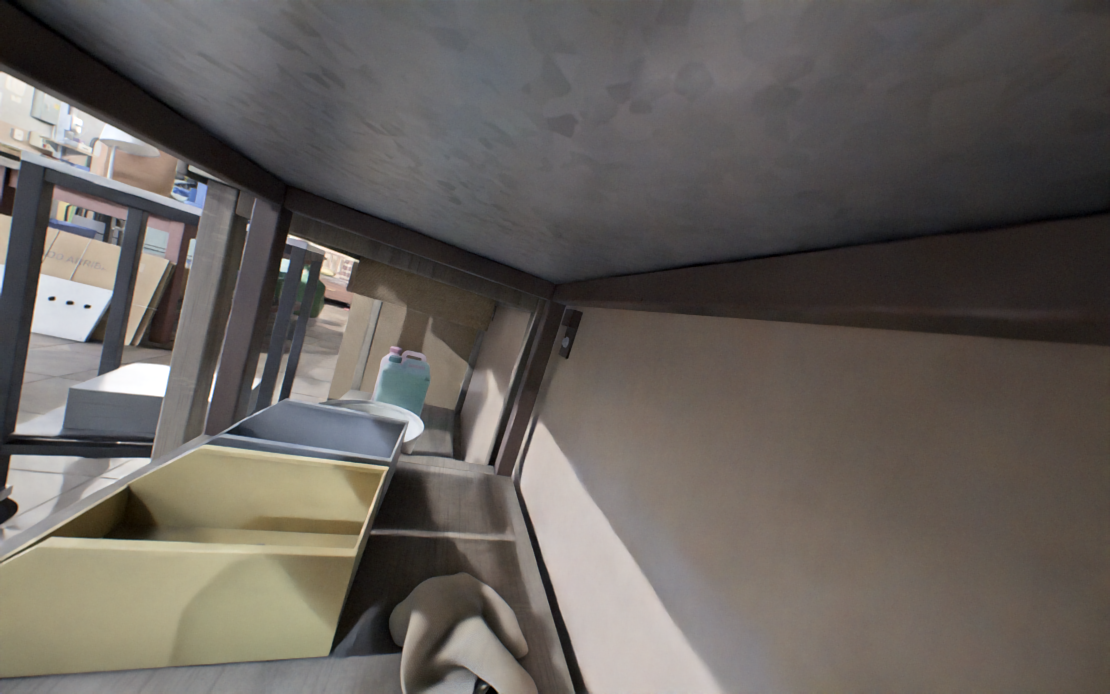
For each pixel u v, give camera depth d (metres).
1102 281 0.077
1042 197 0.082
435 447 1.165
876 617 0.126
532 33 0.081
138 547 0.180
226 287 0.456
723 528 0.193
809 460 0.161
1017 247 0.090
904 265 0.112
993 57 0.057
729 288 0.183
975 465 0.113
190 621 0.194
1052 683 0.091
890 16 0.056
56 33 0.169
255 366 0.438
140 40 0.150
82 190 0.610
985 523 0.108
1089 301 0.078
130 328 1.613
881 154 0.084
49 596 0.171
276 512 0.303
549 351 0.536
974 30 0.054
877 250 0.121
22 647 0.171
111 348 0.869
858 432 0.146
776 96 0.077
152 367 0.883
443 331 1.615
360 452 0.441
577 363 0.464
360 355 1.444
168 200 0.664
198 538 0.276
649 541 0.245
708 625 0.186
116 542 0.178
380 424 0.442
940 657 0.110
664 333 0.296
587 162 0.133
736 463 0.197
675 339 0.280
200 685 0.193
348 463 0.314
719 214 0.141
